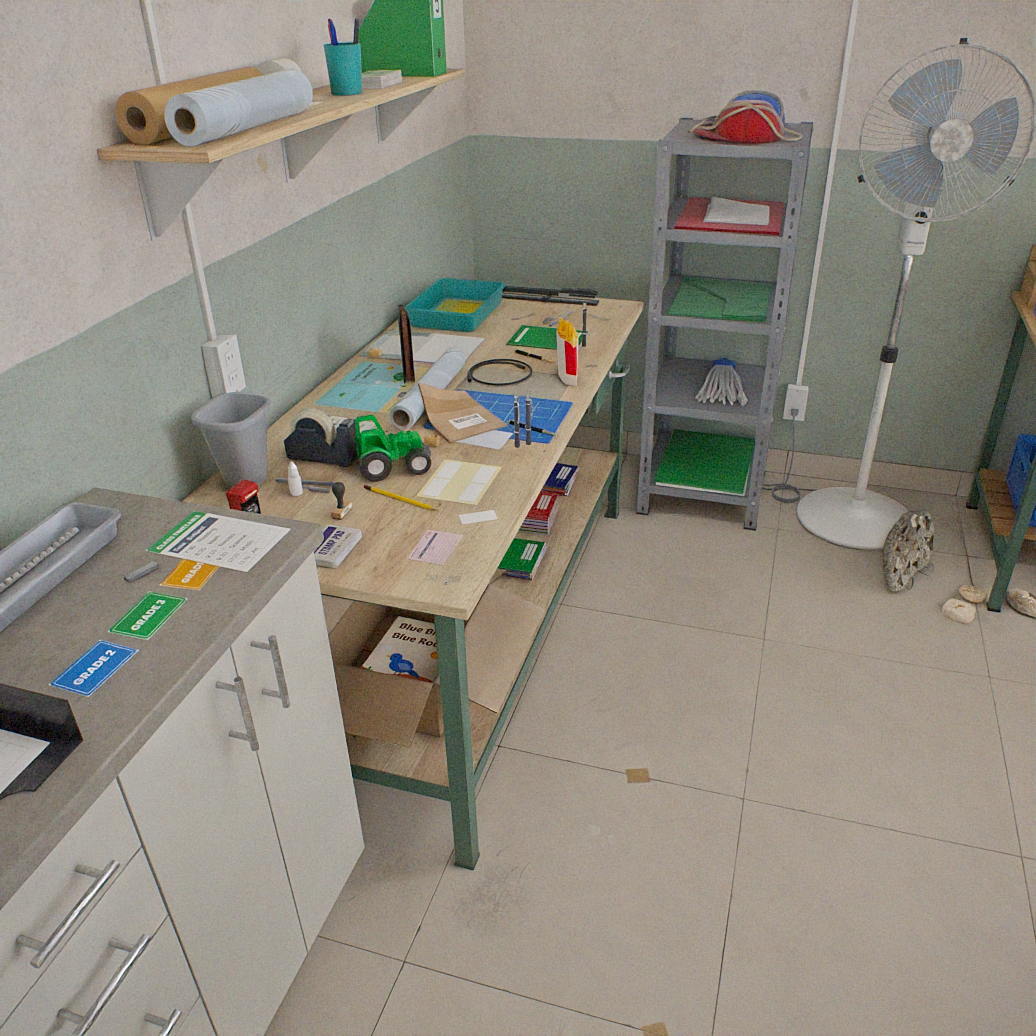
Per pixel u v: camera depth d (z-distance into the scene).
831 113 2.721
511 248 3.248
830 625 2.626
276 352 2.126
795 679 2.436
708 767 2.182
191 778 1.242
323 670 1.590
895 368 3.060
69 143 1.439
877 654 2.514
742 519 3.119
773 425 3.299
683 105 2.834
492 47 2.912
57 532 1.430
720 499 3.039
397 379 2.320
